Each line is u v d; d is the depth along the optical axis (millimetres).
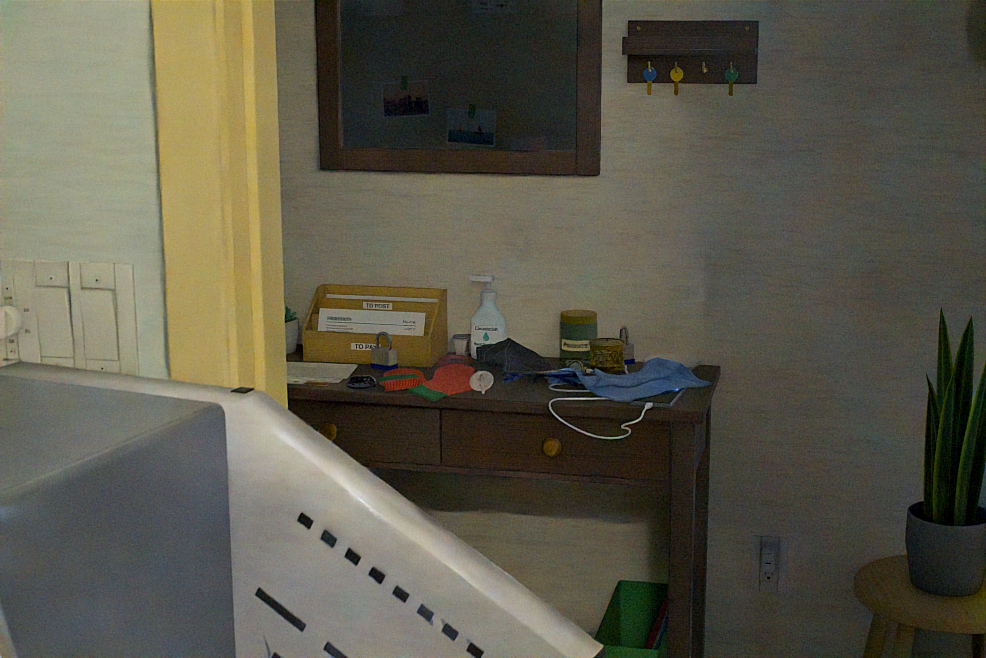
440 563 958
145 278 1379
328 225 3052
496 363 2887
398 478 3131
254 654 1038
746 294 2884
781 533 2966
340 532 987
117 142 1357
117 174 1364
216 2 1309
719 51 2720
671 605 2686
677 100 2838
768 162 2823
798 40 2765
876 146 2772
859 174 2789
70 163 1373
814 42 2759
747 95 2807
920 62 2724
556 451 2647
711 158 2846
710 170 2851
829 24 2747
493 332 2942
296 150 3034
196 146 1327
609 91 2864
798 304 2865
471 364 2926
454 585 957
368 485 994
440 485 3113
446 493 3113
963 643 2927
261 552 1018
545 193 2934
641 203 2895
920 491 2885
